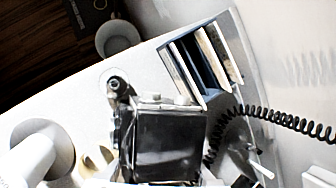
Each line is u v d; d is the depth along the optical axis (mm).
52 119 267
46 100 261
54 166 267
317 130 182
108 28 922
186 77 245
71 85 272
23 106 250
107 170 177
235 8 275
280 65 252
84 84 278
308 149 258
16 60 945
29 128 251
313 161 254
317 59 188
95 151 292
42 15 966
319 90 202
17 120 248
